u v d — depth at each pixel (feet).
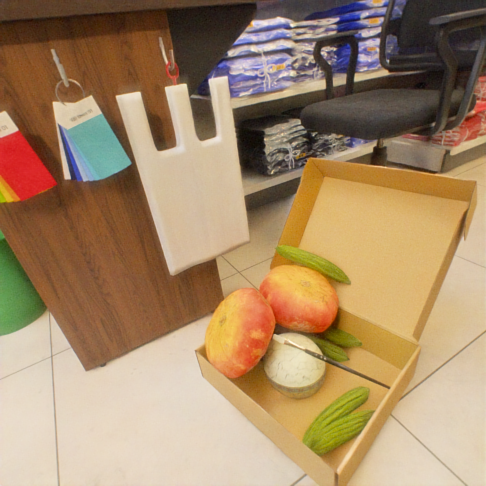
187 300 2.833
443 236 2.106
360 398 2.065
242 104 3.998
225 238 2.606
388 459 1.839
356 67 4.673
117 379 2.549
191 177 2.241
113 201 2.159
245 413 2.119
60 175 1.938
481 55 2.955
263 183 4.661
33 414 2.376
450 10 3.583
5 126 1.620
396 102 3.521
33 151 1.722
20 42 1.607
